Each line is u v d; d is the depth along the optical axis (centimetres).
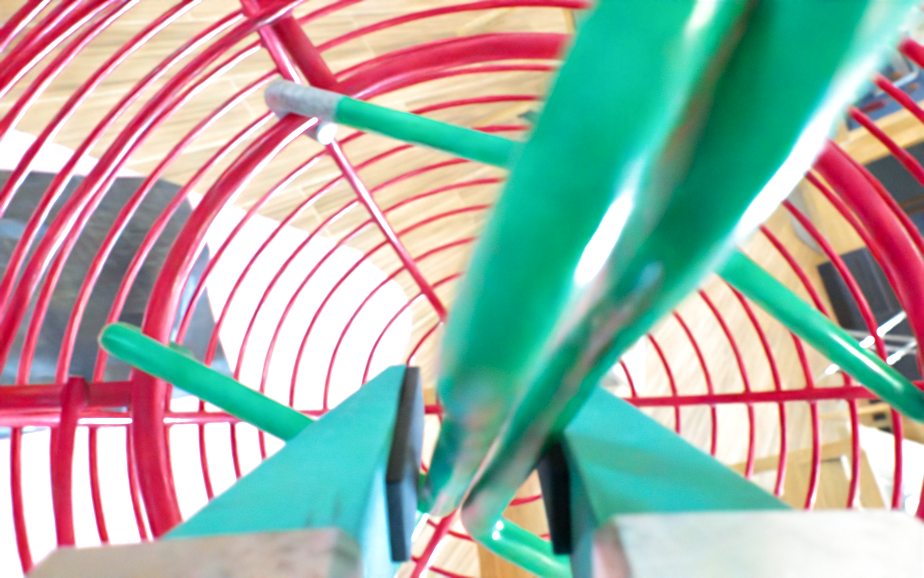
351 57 221.7
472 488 9.4
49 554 5.5
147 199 58.8
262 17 13.2
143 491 12.1
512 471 8.1
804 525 5.3
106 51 159.1
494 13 267.2
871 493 146.0
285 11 13.3
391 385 9.8
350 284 72.3
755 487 6.5
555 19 352.6
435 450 7.6
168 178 157.4
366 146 210.3
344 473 7.2
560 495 7.8
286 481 7.1
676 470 6.9
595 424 8.1
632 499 6.4
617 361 5.5
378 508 7.3
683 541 5.2
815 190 603.5
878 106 569.4
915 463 202.8
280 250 67.5
